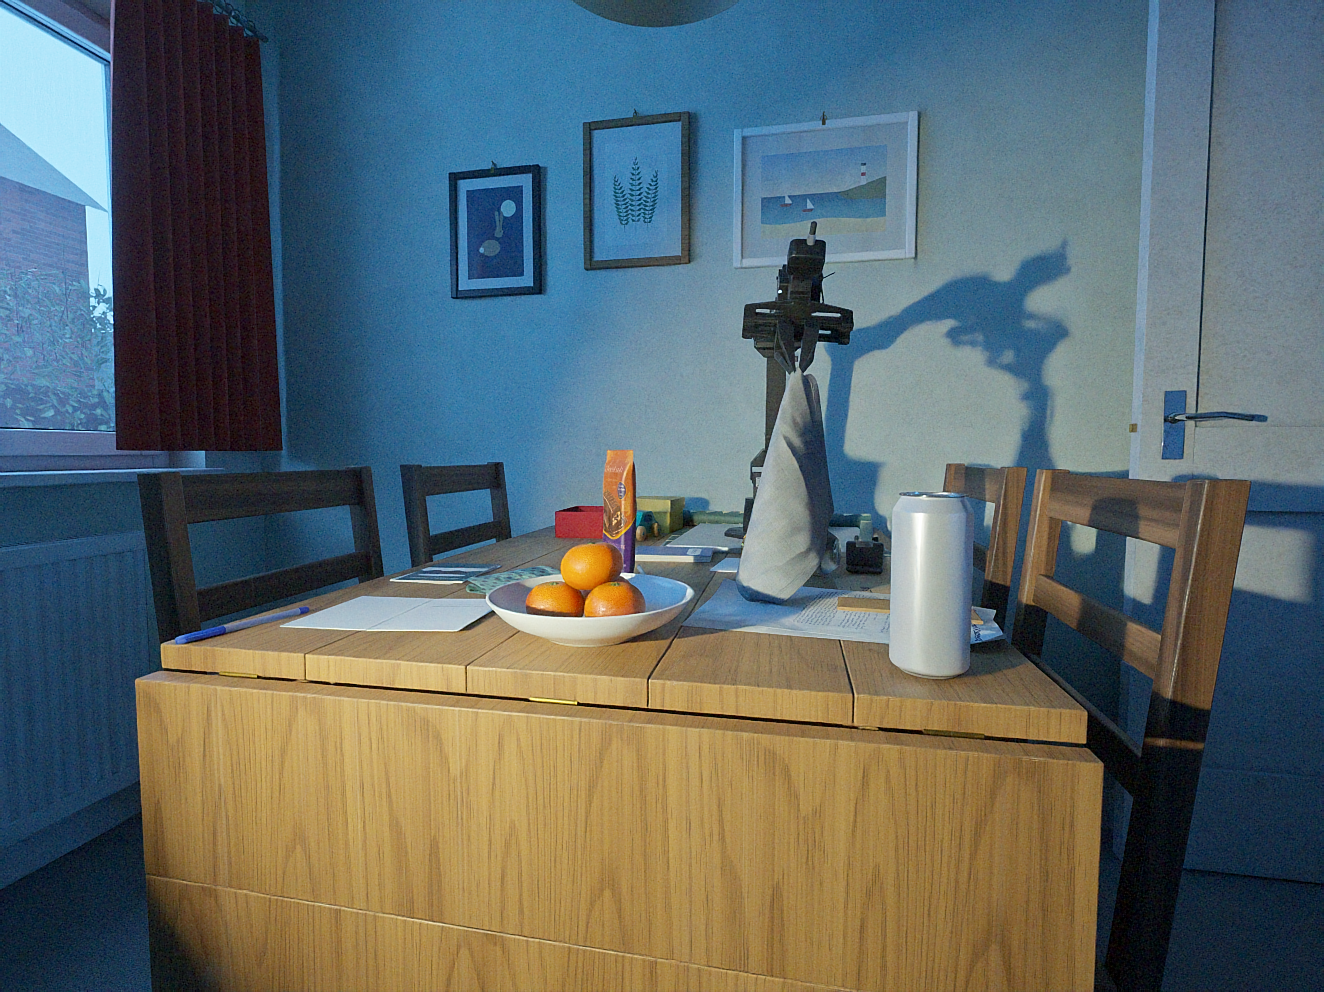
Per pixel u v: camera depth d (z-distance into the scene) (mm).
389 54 1862
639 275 1752
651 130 1713
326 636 664
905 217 1599
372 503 1171
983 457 1603
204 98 1721
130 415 1553
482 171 1806
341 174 1916
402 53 1853
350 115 1898
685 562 1116
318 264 1949
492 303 1843
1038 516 929
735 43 1665
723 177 1691
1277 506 1341
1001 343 1579
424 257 1877
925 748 471
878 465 1655
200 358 1716
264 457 2028
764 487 796
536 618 574
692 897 514
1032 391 1572
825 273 1653
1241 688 1386
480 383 1865
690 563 1106
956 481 1424
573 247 1784
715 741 502
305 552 2018
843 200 1626
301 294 1967
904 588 539
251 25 1856
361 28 1875
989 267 1575
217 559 1879
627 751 517
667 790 512
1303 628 1356
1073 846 454
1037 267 1553
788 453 797
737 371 1713
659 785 514
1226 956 1178
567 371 1809
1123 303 1521
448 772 552
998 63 1544
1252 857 1388
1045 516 927
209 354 1720
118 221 1528
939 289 1601
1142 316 1381
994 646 630
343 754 572
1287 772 1378
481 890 552
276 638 657
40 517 1433
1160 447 1378
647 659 590
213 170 1734
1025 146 1543
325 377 1967
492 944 553
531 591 661
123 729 1522
